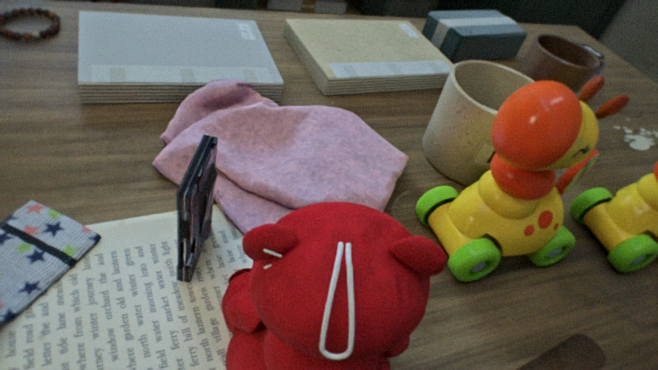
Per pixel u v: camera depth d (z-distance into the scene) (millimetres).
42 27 517
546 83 307
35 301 298
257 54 531
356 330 186
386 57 597
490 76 503
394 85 580
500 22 718
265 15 659
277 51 595
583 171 392
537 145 304
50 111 425
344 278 185
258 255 198
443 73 602
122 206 367
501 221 369
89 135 415
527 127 304
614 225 438
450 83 452
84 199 364
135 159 406
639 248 414
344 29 628
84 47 466
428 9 2804
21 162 376
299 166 407
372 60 582
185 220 287
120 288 318
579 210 461
